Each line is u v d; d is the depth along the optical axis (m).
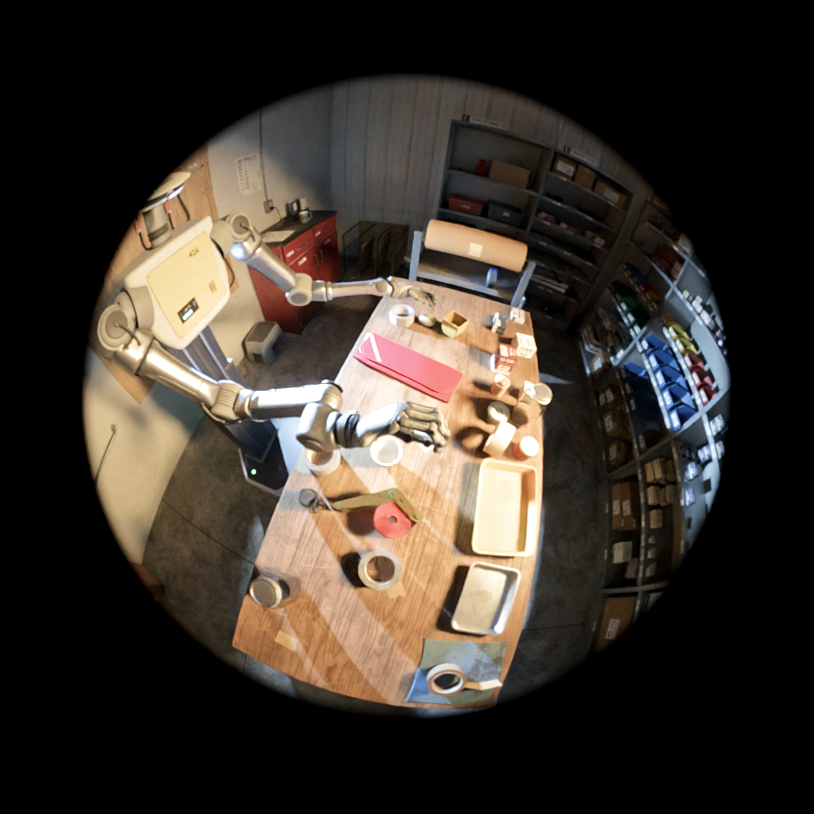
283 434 1.456
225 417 0.553
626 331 1.962
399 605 0.534
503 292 1.499
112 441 0.772
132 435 0.994
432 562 0.611
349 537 0.633
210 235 0.462
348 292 0.957
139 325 0.339
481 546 0.638
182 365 0.456
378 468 0.758
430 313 1.202
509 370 0.994
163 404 1.267
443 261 1.659
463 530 0.668
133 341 0.324
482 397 0.943
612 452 1.646
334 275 2.530
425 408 0.434
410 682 0.386
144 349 0.353
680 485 0.813
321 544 0.611
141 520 1.013
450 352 1.061
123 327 0.284
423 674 0.404
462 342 1.104
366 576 0.542
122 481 0.880
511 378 1.012
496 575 0.588
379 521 0.610
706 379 0.842
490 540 0.649
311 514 0.656
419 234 1.135
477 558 0.621
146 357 0.360
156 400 1.195
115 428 0.820
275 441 1.423
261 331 1.999
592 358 2.347
